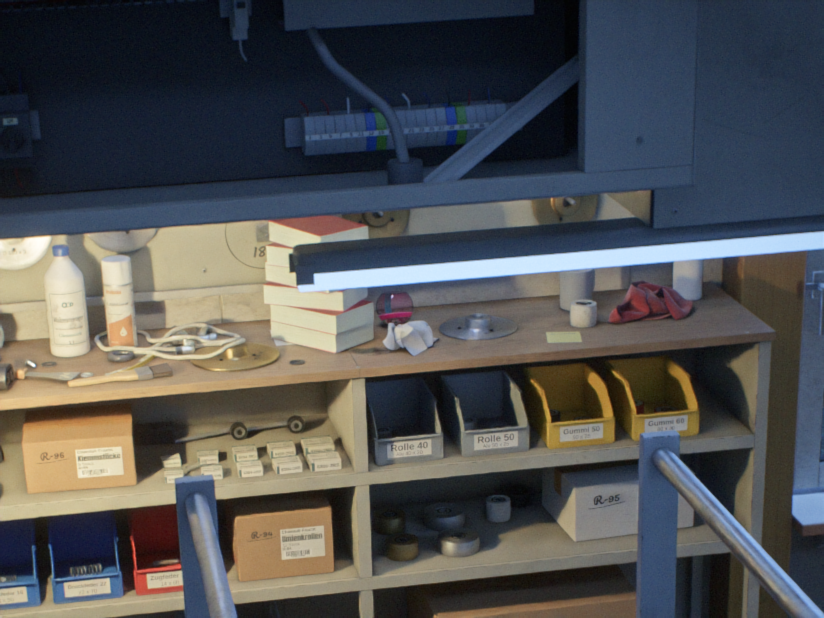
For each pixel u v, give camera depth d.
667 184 2.211
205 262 4.353
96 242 4.276
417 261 2.384
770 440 4.649
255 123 2.305
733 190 2.397
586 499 4.405
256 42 2.269
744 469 4.446
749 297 4.497
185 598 2.935
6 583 4.338
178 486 2.864
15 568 4.415
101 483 4.167
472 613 4.425
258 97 2.294
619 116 2.171
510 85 2.340
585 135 2.173
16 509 4.095
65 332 4.219
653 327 4.283
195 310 4.430
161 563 4.386
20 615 4.189
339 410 4.355
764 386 4.281
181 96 2.278
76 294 4.199
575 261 2.424
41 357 4.251
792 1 2.319
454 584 4.578
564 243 2.407
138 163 2.300
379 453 4.223
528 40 2.323
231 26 2.229
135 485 4.179
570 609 4.449
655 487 2.998
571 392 4.495
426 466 4.219
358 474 4.197
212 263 4.357
